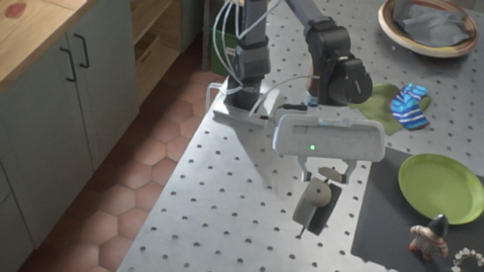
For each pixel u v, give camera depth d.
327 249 1.147
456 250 1.171
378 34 1.690
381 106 1.451
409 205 1.243
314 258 1.130
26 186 1.764
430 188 1.276
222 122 1.373
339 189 0.934
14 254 1.833
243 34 1.242
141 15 2.359
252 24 1.222
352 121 0.934
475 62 1.636
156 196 2.303
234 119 1.380
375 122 0.936
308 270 1.109
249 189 1.237
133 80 2.307
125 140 2.501
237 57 1.289
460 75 1.587
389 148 1.360
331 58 0.881
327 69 0.898
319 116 1.419
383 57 1.613
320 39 0.908
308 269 1.111
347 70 0.867
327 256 1.136
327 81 0.908
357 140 0.944
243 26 1.250
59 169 1.939
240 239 1.145
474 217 1.205
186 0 2.597
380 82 1.534
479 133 1.428
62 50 1.687
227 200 1.210
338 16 1.738
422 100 1.473
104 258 2.085
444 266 1.142
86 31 1.806
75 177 2.081
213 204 1.200
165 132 2.556
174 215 1.171
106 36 1.950
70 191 2.080
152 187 2.333
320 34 0.912
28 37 1.562
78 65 1.829
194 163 1.274
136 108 2.441
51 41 1.595
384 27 1.638
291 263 1.117
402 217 1.218
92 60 1.909
